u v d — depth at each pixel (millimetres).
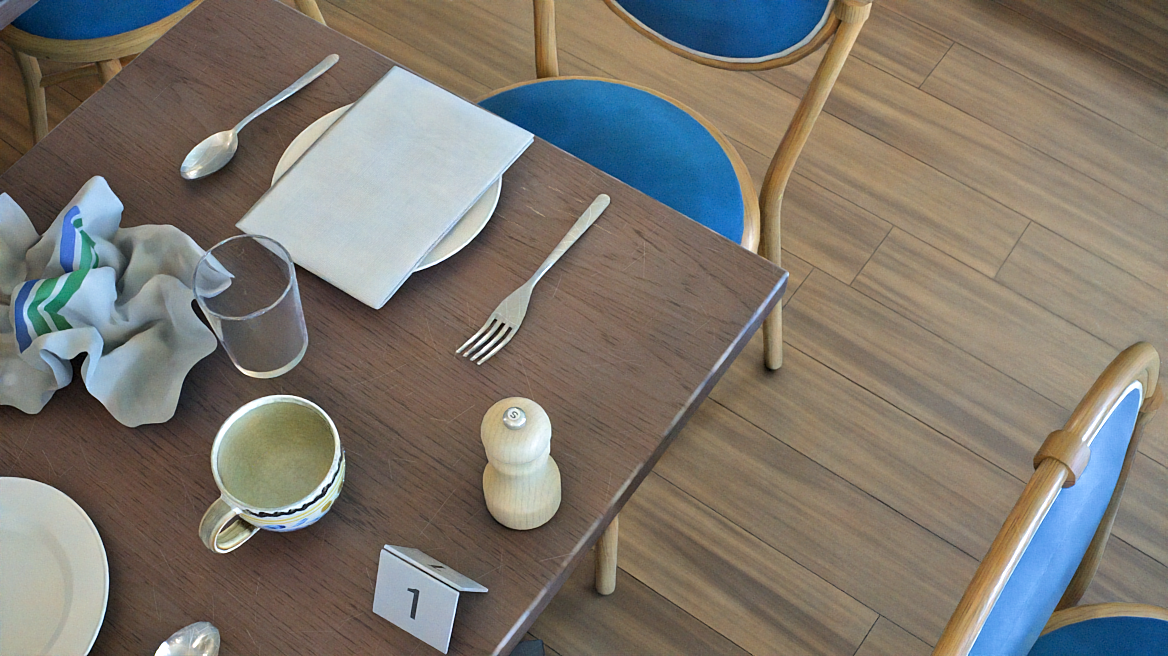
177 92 1150
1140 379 926
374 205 1045
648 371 990
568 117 1471
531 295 1028
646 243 1055
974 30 2229
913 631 1640
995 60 2190
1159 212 2011
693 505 1740
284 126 1126
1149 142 2092
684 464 1774
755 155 2071
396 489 936
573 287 1032
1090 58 2196
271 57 1172
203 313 1019
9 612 874
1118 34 2231
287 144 1114
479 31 2224
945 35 2222
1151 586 1667
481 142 1080
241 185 1090
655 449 956
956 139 2091
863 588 1674
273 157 1107
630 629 1646
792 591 1672
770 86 2152
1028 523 778
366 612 885
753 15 1314
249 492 915
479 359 996
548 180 1091
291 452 934
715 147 1459
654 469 1770
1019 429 1799
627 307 1021
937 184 2039
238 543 887
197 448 954
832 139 2089
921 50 2201
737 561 1696
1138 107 2135
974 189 2035
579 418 968
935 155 2072
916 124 2108
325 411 971
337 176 1061
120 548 909
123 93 1151
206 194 1085
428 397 978
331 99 1143
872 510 1734
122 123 1131
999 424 1804
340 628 878
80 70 1885
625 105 1483
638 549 1706
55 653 848
